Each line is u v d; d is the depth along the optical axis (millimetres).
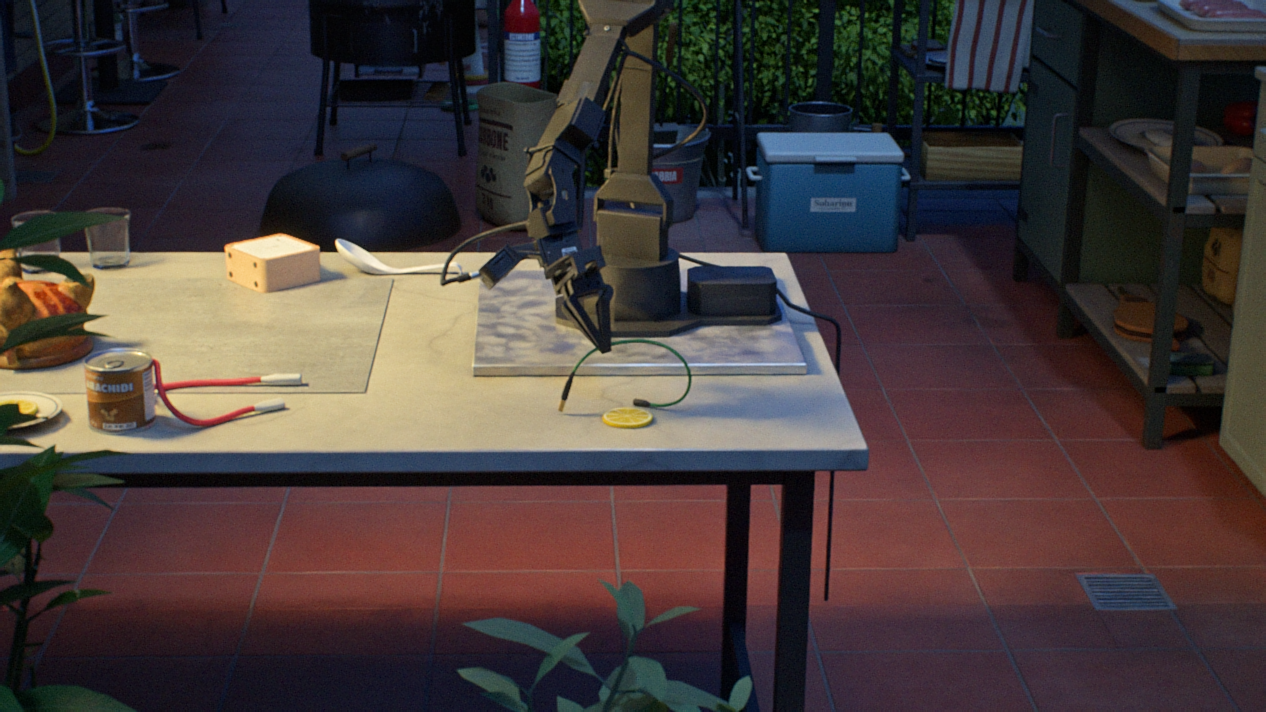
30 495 820
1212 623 3520
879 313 5220
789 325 2600
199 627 3455
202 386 2387
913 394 4631
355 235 5691
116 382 2218
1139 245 4971
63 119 7187
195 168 6648
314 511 3939
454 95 6825
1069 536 3871
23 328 832
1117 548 3820
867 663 3360
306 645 3396
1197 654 3407
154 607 3526
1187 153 4102
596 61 2400
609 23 2429
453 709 3192
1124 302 4725
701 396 2383
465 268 2884
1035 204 5268
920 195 6425
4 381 2395
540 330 2567
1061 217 5003
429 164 6746
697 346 2513
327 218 5696
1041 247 5205
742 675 2924
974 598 3604
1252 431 4012
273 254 2760
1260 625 3515
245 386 2389
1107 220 4946
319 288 2774
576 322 2315
